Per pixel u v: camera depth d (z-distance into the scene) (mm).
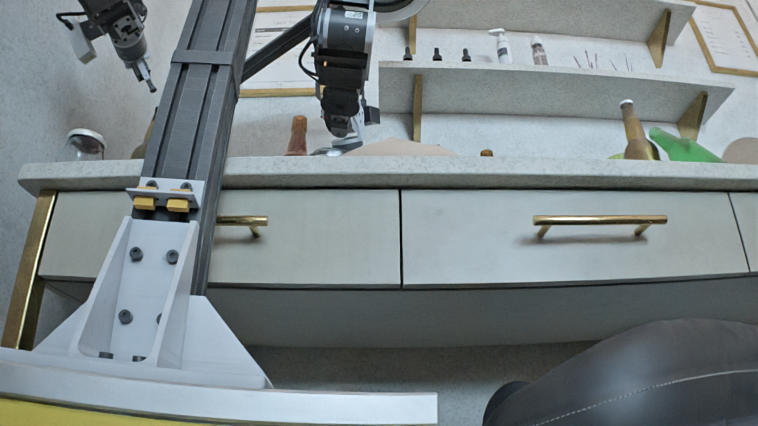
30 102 647
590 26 1290
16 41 601
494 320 705
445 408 898
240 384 240
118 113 934
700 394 348
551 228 571
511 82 1081
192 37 473
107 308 318
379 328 742
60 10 700
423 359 939
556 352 945
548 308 650
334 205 580
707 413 345
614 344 367
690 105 1129
